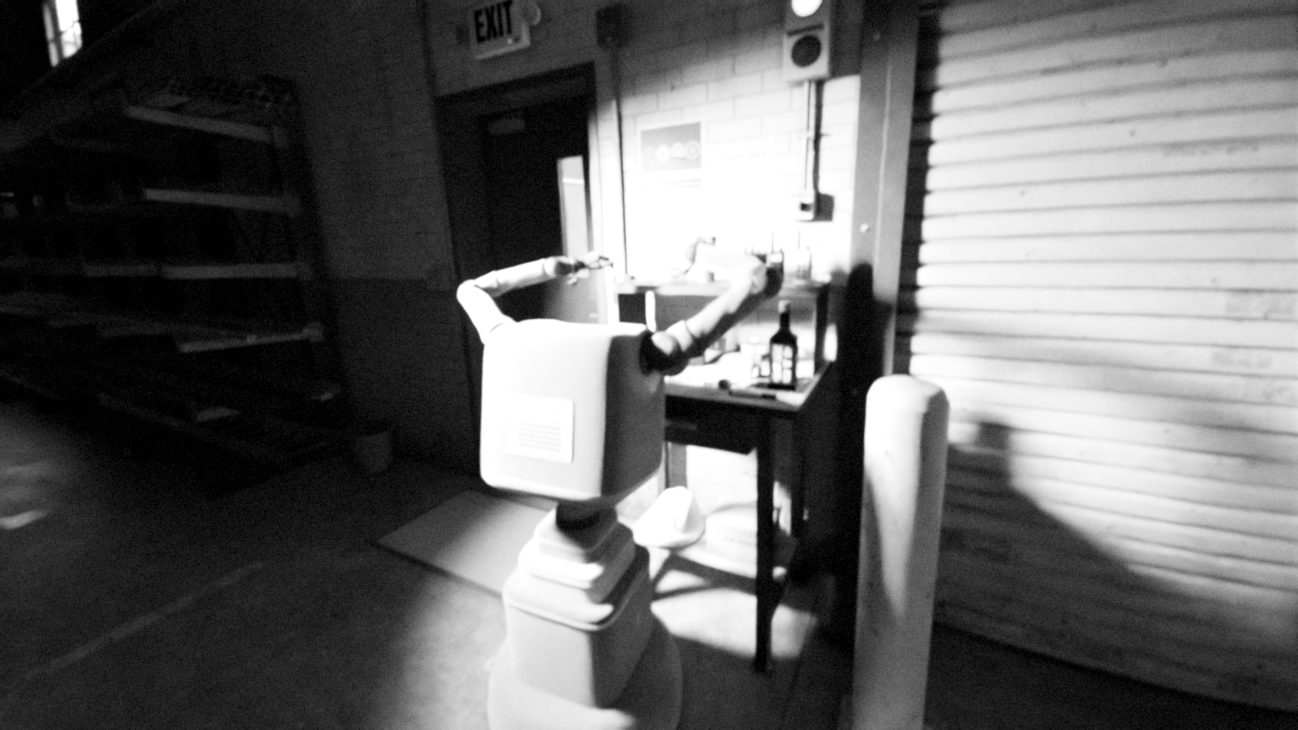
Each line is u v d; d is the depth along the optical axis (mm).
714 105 1901
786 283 1732
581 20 2098
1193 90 1246
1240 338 1290
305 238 3189
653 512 2178
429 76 2546
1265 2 1147
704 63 1889
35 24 5737
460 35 2350
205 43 3485
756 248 1928
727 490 2198
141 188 2548
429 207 2752
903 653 1201
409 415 3213
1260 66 1177
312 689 1604
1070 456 1514
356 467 3070
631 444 1220
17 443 3790
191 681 1645
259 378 3403
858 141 1687
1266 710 1364
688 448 2253
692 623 1811
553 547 1349
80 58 4165
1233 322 1300
